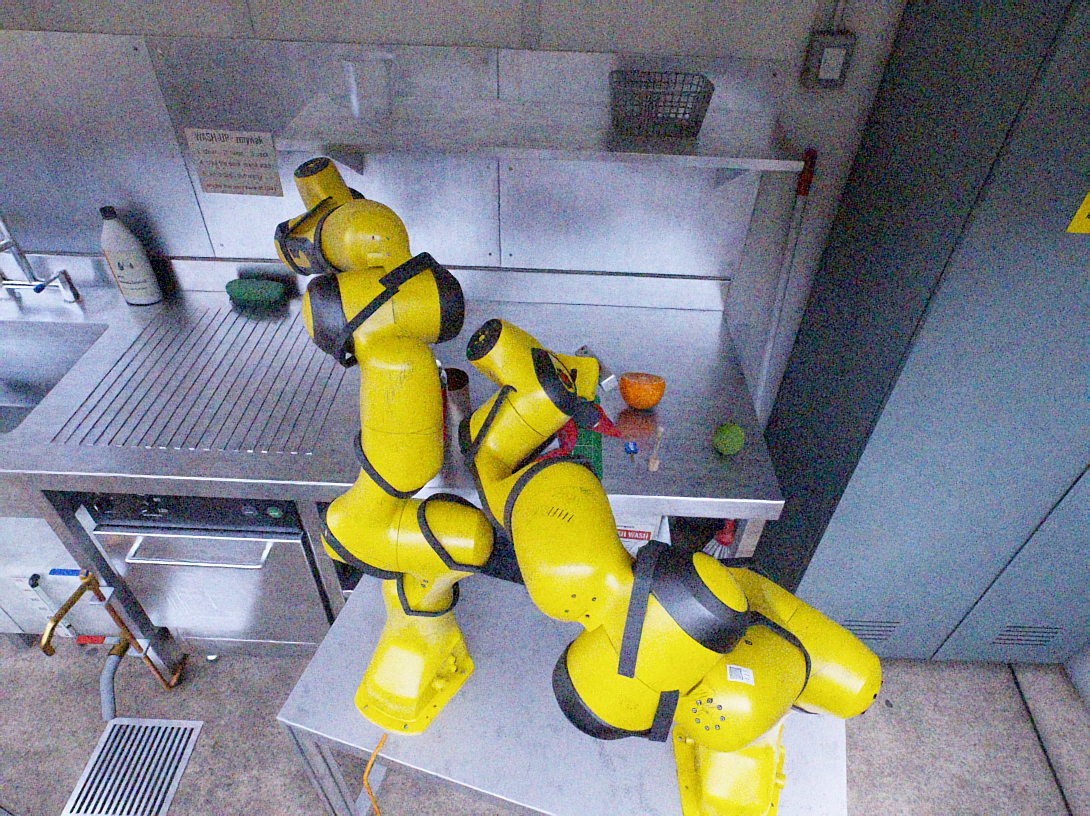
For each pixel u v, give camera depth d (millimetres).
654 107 1445
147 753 1762
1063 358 1254
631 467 1338
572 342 1651
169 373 1507
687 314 1764
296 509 1427
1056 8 912
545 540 636
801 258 1690
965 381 1296
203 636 1801
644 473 1327
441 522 940
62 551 1735
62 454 1312
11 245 1604
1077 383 1293
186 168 1566
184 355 1559
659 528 2175
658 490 1294
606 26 1353
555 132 1303
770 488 1307
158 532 1462
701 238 1658
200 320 1673
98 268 1737
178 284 1764
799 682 718
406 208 1623
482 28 1361
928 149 1212
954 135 1134
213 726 1821
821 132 1482
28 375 1762
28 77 1438
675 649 581
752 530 1369
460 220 1641
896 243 1315
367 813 1557
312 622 1678
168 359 1546
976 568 1694
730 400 1505
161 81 1438
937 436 1395
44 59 1414
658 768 1076
